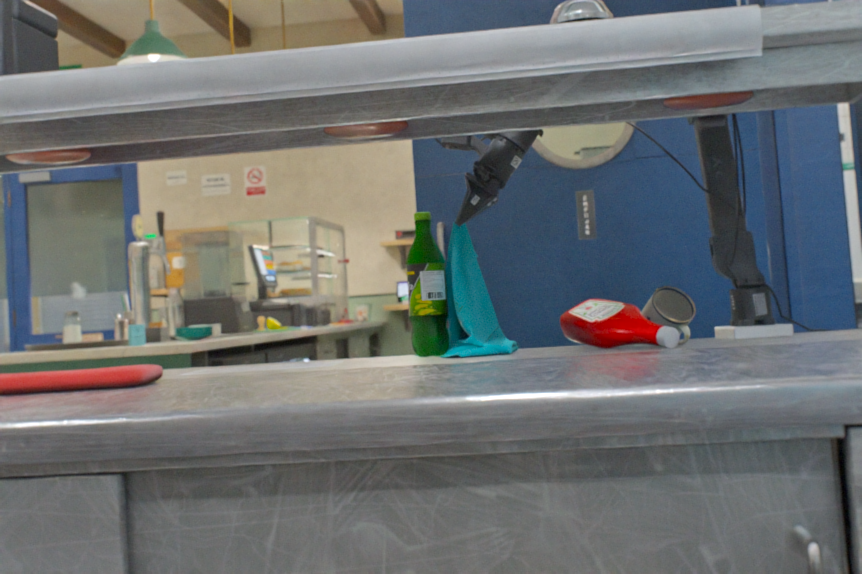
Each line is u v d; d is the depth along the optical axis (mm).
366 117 1503
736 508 995
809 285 3283
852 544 1069
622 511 1007
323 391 1166
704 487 1000
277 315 5775
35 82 1461
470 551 1023
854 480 961
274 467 1050
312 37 7995
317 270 6490
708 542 996
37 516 1055
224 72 1429
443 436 996
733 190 1788
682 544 999
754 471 995
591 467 1013
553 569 1012
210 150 1713
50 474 1053
